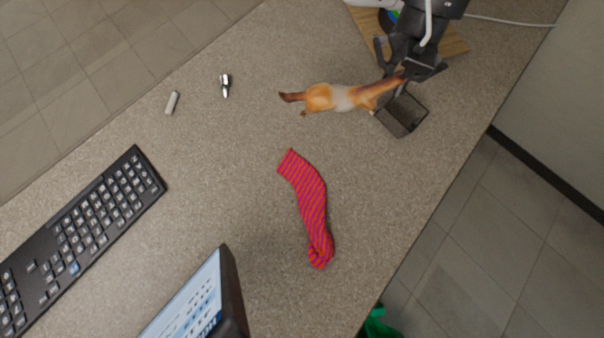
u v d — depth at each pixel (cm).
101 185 70.9
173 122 79.9
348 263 63.4
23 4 216.7
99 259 64.6
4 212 69.7
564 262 133.0
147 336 44.5
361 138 76.8
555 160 139.4
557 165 140.1
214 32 200.7
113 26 204.9
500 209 144.1
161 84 85.7
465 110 80.0
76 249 64.0
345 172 72.7
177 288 61.8
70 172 73.9
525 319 123.5
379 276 62.2
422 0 49.4
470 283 129.9
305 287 61.5
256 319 59.1
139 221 68.2
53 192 71.7
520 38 91.3
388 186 70.9
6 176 156.3
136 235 66.8
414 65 46.5
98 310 60.3
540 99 128.0
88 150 76.6
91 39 199.7
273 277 62.4
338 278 62.1
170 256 64.7
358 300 60.3
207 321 32.0
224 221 67.9
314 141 76.6
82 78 184.9
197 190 71.3
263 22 96.3
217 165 74.1
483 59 87.8
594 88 109.6
